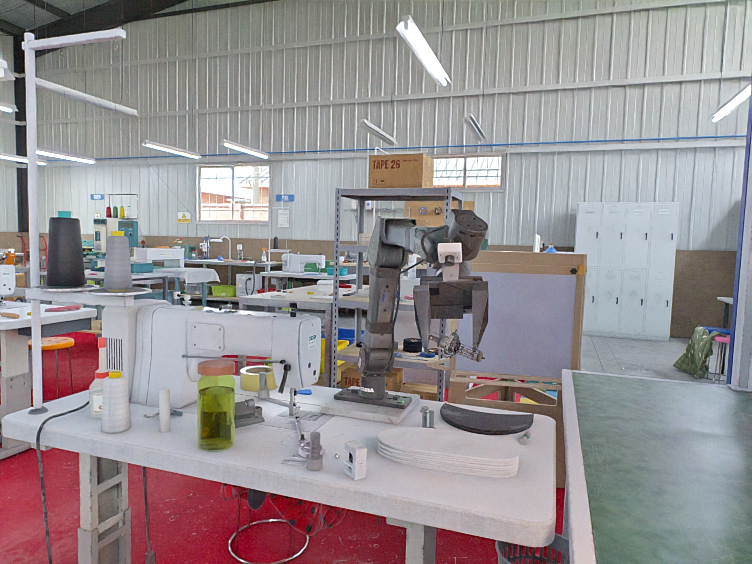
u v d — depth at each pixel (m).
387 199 3.642
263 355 1.223
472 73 7.909
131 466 2.666
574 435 1.137
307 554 1.958
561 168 7.578
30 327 2.685
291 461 0.985
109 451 1.064
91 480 1.313
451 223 0.890
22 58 10.771
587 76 7.385
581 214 7.008
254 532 2.096
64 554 1.918
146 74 9.914
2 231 10.821
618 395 1.461
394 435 1.039
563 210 7.605
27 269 6.147
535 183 7.710
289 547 2.000
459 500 0.854
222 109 9.293
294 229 9.082
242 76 9.229
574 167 7.519
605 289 6.969
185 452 1.015
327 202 8.840
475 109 7.929
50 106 10.770
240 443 1.067
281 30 8.919
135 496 2.360
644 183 7.233
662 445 1.094
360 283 3.752
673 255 6.680
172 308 1.321
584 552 0.700
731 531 0.764
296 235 9.076
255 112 9.188
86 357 5.014
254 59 9.128
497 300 2.560
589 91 7.389
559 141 7.563
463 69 7.950
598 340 6.720
